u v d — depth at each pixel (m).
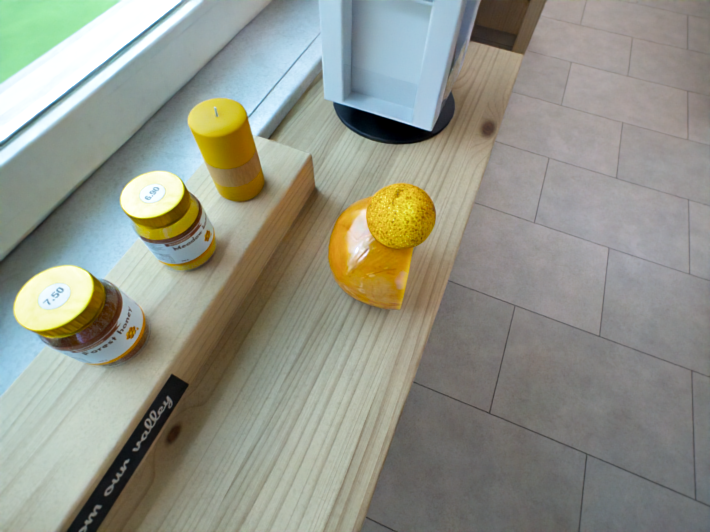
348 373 0.454
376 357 0.464
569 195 1.627
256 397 0.437
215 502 0.386
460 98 0.706
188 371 0.420
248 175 0.453
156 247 0.382
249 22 0.770
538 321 1.339
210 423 0.422
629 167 1.720
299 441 0.416
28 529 0.314
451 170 0.617
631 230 1.547
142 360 0.383
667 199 1.634
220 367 0.452
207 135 0.390
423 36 0.520
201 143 0.404
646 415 1.195
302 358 0.461
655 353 1.295
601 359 1.279
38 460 0.338
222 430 0.419
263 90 0.664
